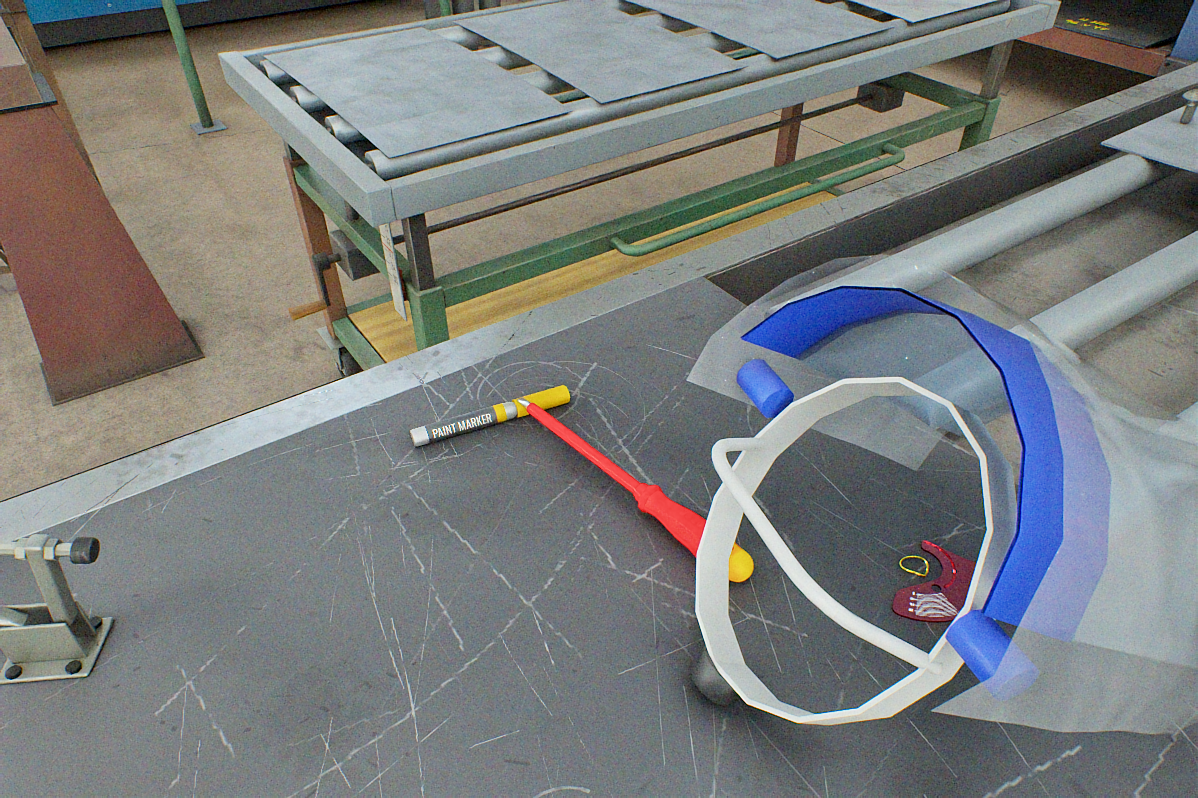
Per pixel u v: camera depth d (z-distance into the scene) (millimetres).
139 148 3505
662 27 1972
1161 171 1167
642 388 779
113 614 586
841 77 1742
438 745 512
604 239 1653
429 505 664
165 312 2266
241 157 3444
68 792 492
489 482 684
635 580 607
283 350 2418
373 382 786
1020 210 1036
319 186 1813
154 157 3438
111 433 2143
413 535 640
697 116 1570
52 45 4408
